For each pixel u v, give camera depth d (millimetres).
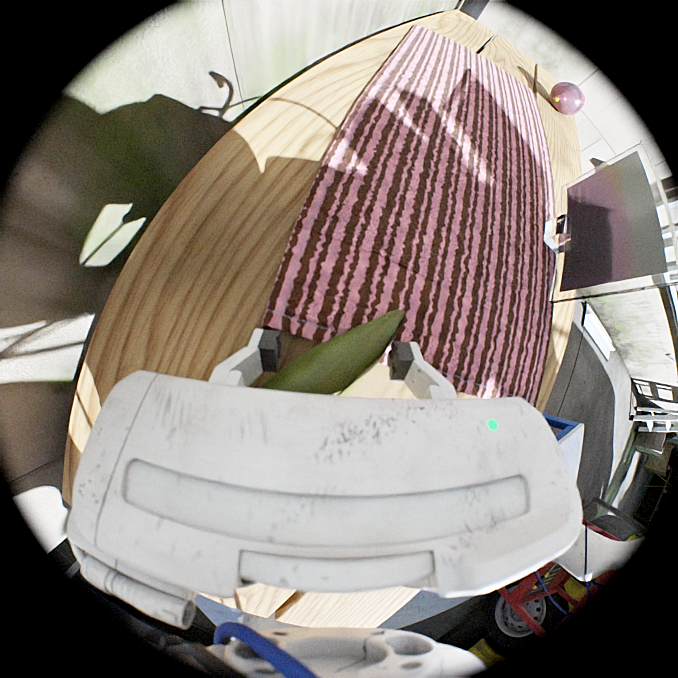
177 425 68
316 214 153
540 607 608
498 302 172
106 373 130
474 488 65
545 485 59
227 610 274
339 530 54
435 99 176
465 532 52
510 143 189
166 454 60
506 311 173
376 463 69
